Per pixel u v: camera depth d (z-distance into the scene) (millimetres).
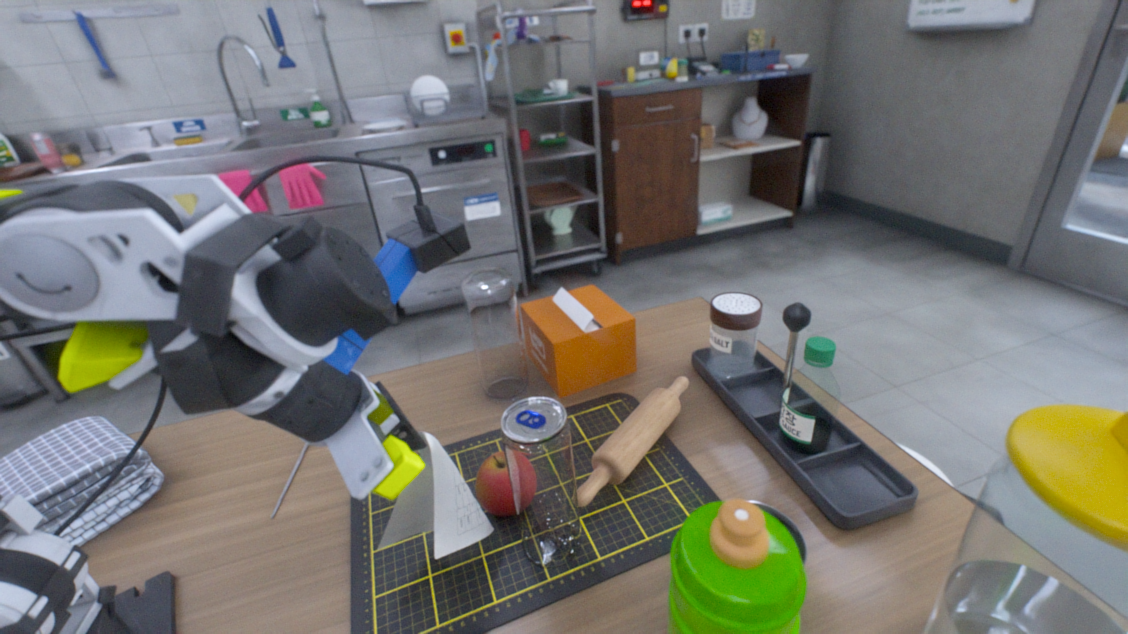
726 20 3002
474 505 465
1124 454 244
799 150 3013
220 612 458
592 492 510
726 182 3458
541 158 2406
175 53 2253
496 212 2395
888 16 2865
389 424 365
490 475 499
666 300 2521
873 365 1929
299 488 583
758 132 3121
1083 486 232
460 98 2693
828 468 542
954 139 2673
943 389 1778
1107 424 262
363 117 2584
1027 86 2317
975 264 2605
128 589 475
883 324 2175
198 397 277
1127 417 247
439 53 2586
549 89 2656
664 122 2658
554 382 692
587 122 2879
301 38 2376
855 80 3158
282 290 268
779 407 606
